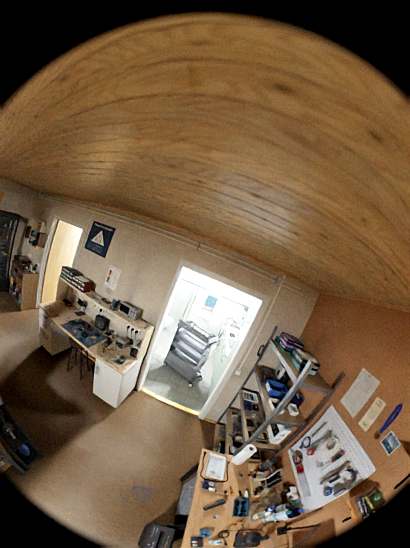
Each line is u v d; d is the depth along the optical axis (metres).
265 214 0.683
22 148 0.307
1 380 0.687
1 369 0.794
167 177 0.667
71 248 2.889
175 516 0.496
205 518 0.337
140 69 0.102
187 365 2.858
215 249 1.852
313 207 0.442
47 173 0.864
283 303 1.881
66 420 1.034
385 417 0.377
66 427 0.954
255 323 1.918
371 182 0.198
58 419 0.969
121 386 1.570
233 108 0.205
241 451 0.925
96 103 0.189
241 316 5.458
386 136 0.075
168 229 1.945
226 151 0.375
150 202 1.218
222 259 1.912
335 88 0.062
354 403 0.677
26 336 1.607
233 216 0.888
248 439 1.039
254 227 0.916
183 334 3.259
